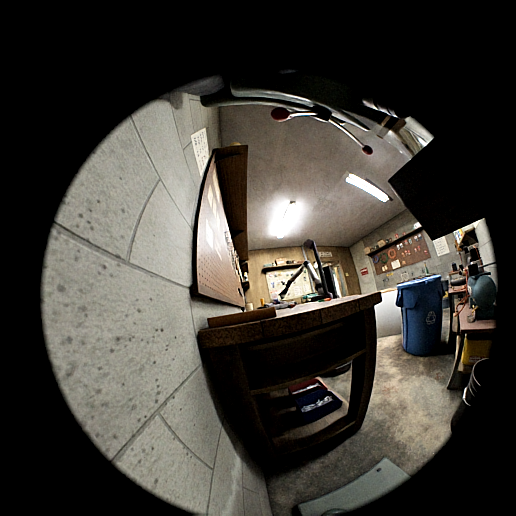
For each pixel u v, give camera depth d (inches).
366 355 14.62
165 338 6.05
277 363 16.45
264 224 99.24
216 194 24.14
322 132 17.27
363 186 41.73
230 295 35.46
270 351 16.52
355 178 36.56
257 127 17.05
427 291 20.45
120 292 2.87
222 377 11.55
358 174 39.82
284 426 18.25
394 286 103.09
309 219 98.30
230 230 57.14
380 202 60.58
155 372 4.07
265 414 23.42
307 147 28.69
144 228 4.26
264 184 55.45
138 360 3.19
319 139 22.16
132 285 3.76
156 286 5.96
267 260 147.54
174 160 4.42
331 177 48.38
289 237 129.66
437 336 15.54
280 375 14.58
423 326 22.25
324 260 160.17
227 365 11.83
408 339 30.30
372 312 15.53
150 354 4.22
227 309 30.40
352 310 13.96
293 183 56.21
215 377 12.35
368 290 150.03
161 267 6.60
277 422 19.94
